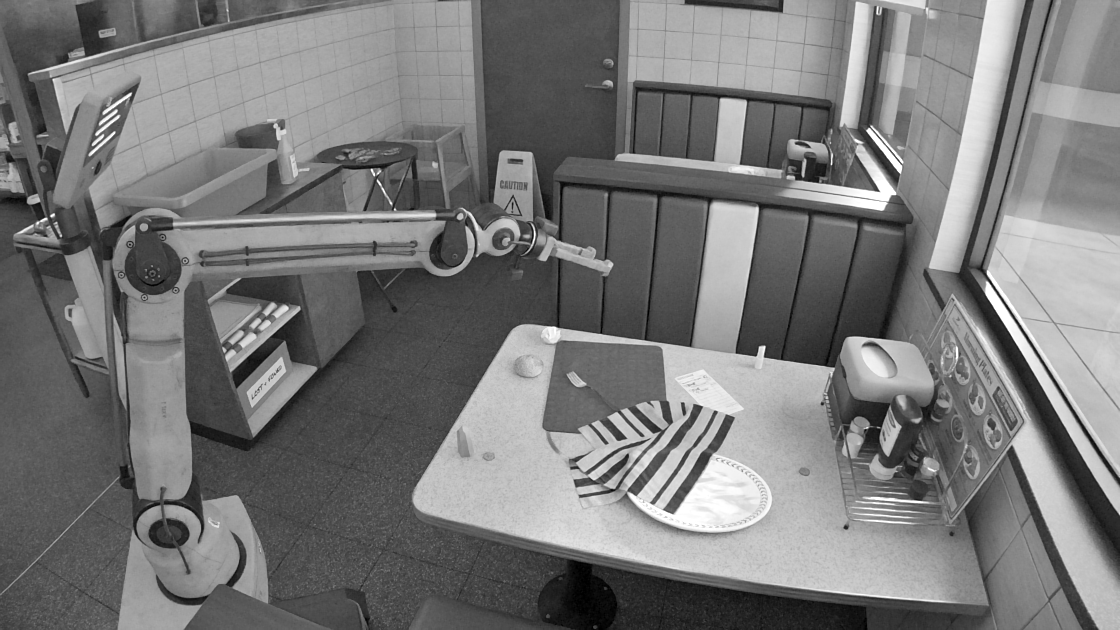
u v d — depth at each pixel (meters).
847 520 1.046
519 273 1.158
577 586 1.635
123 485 1.005
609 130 3.607
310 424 2.457
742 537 1.058
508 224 1.040
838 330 1.867
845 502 1.068
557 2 3.301
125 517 1.958
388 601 1.748
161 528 0.929
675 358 1.552
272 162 2.443
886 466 1.082
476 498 1.160
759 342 1.966
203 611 0.606
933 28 1.547
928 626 1.111
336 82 3.164
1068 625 0.673
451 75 3.696
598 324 2.115
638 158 3.037
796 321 1.895
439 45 3.613
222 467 2.222
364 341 2.994
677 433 1.288
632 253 1.959
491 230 1.030
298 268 0.898
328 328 2.650
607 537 1.074
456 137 3.733
